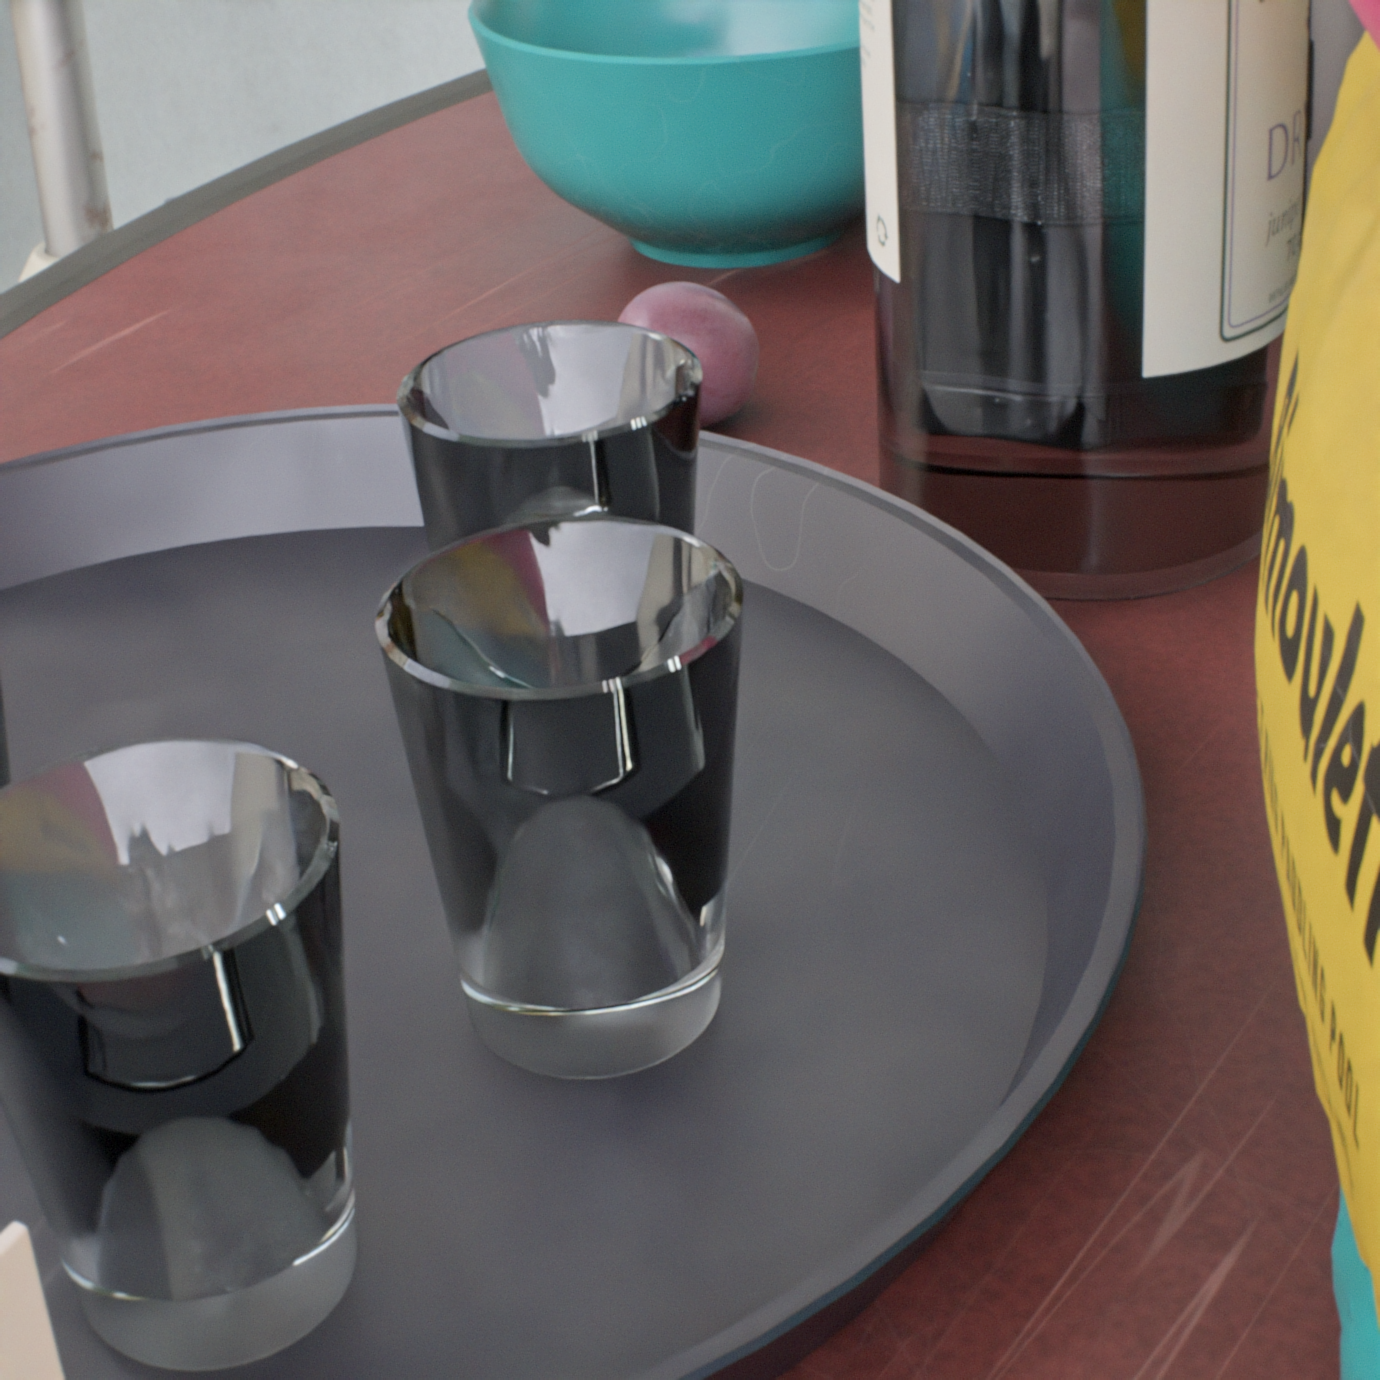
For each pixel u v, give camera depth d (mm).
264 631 443
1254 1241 296
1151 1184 307
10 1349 145
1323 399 187
